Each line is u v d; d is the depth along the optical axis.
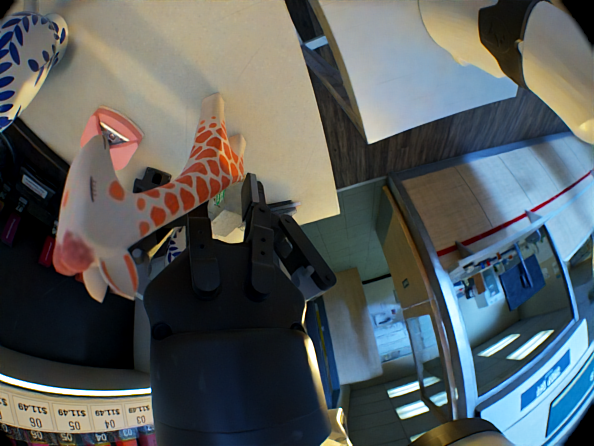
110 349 0.244
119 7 0.053
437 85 0.216
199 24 0.088
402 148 1.319
